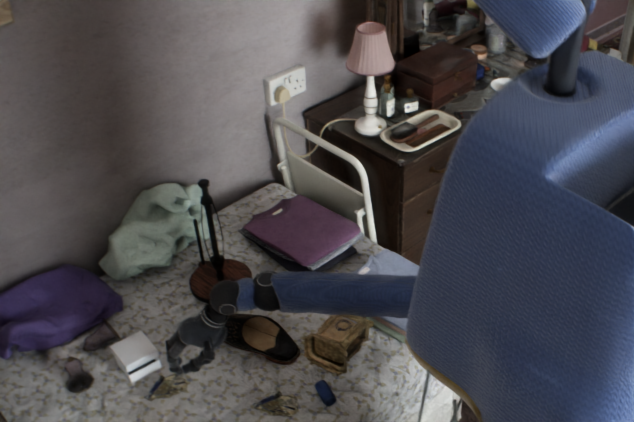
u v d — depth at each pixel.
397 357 2.030
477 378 1.130
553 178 0.905
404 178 2.408
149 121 2.118
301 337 2.061
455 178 0.965
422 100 2.580
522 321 1.008
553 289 0.938
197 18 2.069
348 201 2.436
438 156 2.494
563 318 0.952
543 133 0.928
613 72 1.055
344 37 2.550
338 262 2.261
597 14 5.079
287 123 2.369
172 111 2.162
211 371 1.958
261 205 2.462
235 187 2.508
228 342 2.024
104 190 2.112
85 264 2.183
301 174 2.536
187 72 2.135
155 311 2.100
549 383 1.007
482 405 1.142
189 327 1.737
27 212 1.950
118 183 2.138
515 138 0.924
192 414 1.857
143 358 1.894
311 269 2.208
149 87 2.061
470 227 0.987
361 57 2.261
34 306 2.003
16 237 1.959
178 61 2.093
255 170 2.541
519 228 0.928
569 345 0.969
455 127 2.491
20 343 1.910
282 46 2.361
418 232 2.629
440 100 2.593
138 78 2.019
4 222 1.909
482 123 0.946
